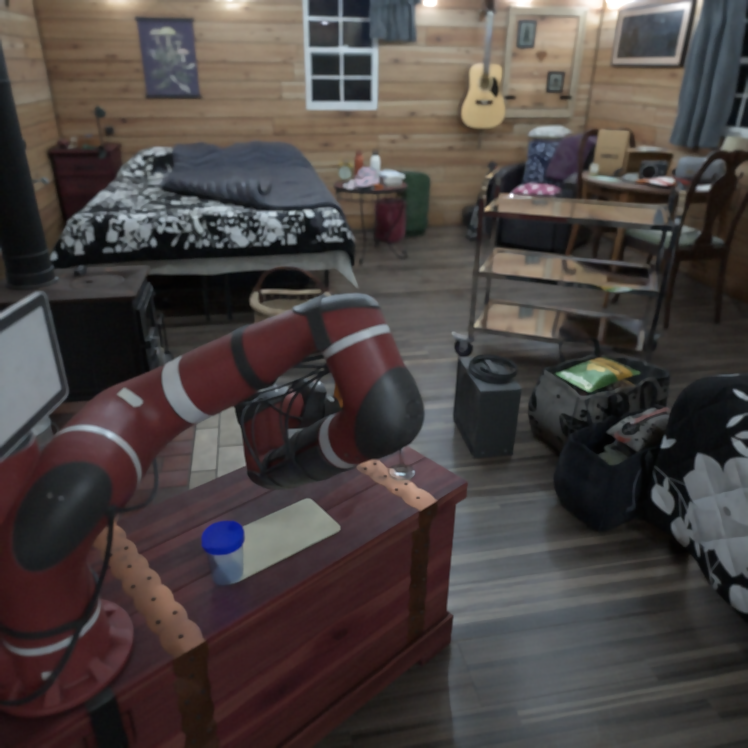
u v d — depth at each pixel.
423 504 1.314
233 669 1.094
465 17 5.135
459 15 5.120
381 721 1.424
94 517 0.802
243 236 3.381
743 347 3.376
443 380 2.982
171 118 5.046
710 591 1.790
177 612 1.047
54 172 4.746
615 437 1.993
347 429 0.890
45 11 4.580
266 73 5.035
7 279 2.246
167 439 0.963
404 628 1.453
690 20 4.262
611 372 2.346
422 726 1.414
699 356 3.264
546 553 1.924
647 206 3.008
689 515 1.762
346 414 0.883
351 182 4.689
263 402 1.187
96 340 2.249
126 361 2.305
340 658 1.313
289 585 1.107
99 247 3.270
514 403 2.297
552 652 1.597
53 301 2.144
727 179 3.292
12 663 0.890
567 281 2.868
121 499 0.842
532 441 2.502
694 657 1.588
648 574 1.848
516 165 5.174
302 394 1.266
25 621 0.837
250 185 3.525
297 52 5.013
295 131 5.268
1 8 3.924
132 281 2.334
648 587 1.802
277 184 4.081
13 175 2.093
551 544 1.960
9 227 2.149
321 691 1.307
